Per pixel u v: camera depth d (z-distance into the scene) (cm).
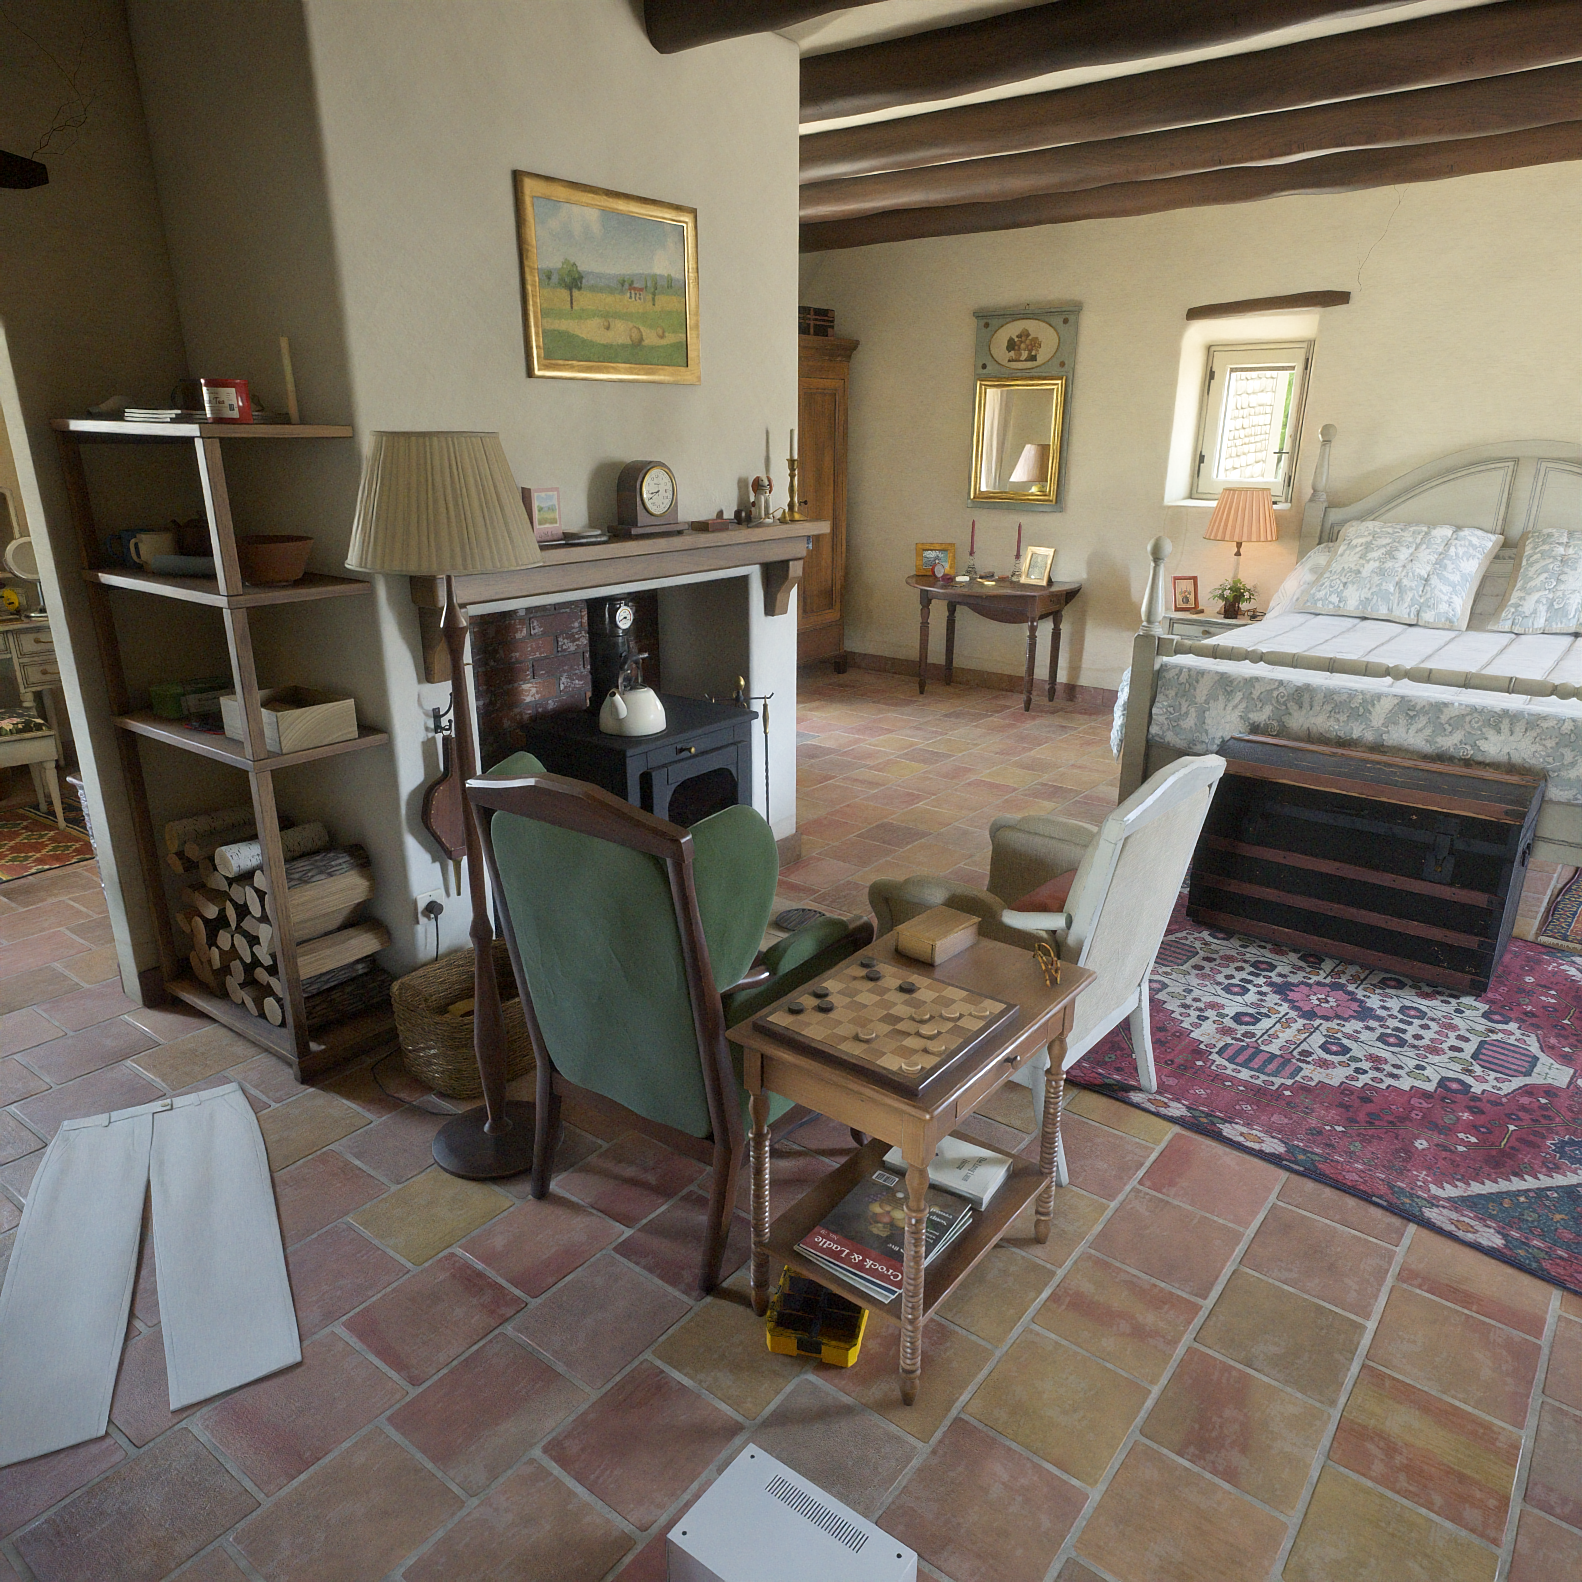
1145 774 453.8
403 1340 214.6
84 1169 262.6
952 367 696.5
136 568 298.1
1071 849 288.2
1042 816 295.2
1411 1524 181.8
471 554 214.5
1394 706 393.0
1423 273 542.7
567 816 202.9
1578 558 485.9
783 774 430.5
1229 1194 256.0
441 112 272.4
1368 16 344.3
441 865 313.9
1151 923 269.0
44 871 431.7
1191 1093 292.3
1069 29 326.0
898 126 452.1
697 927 197.1
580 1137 273.9
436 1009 309.9
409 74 264.8
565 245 306.1
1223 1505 184.0
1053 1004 208.8
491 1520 180.6
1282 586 581.6
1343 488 583.9
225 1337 215.2
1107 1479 188.0
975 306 678.3
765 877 205.1
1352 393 571.5
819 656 750.5
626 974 213.7
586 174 307.8
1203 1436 195.9
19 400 282.5
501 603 312.5
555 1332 216.2
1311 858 358.5
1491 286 528.7
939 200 537.8
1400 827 341.4
